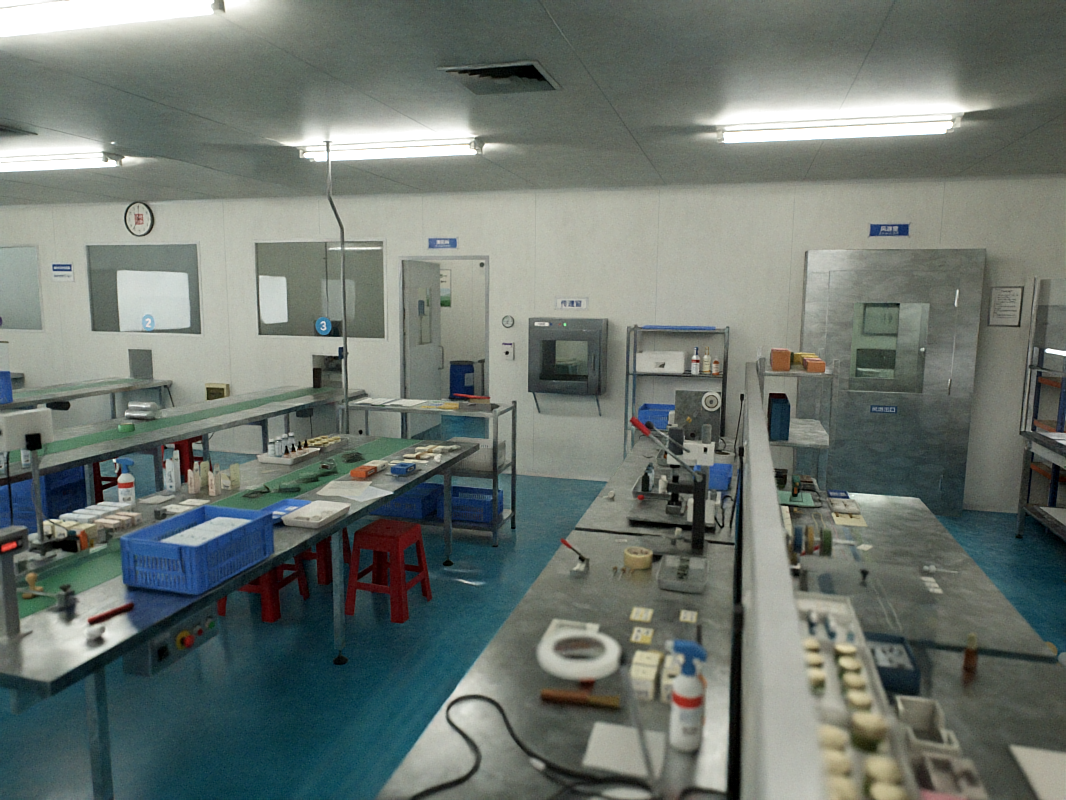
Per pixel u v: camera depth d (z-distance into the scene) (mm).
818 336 6095
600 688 1845
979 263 5711
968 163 5376
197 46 2973
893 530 3156
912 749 1538
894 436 5999
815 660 1430
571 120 4171
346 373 5158
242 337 7950
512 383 7186
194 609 2370
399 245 7322
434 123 4277
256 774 2703
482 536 5386
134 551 2429
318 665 3499
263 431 6239
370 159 5446
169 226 8022
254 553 2690
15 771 2707
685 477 4003
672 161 5410
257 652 3619
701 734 1655
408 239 7288
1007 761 1585
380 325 11414
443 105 3866
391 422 7595
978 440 6141
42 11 2442
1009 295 5941
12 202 8340
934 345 5835
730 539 2988
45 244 8509
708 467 3212
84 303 8466
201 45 2961
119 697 3207
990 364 6046
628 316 6797
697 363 6238
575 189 6773
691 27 2711
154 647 2218
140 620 2224
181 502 3470
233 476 3712
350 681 3357
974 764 1574
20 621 2208
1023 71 3196
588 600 2377
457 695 1807
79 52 3062
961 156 5115
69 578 2538
